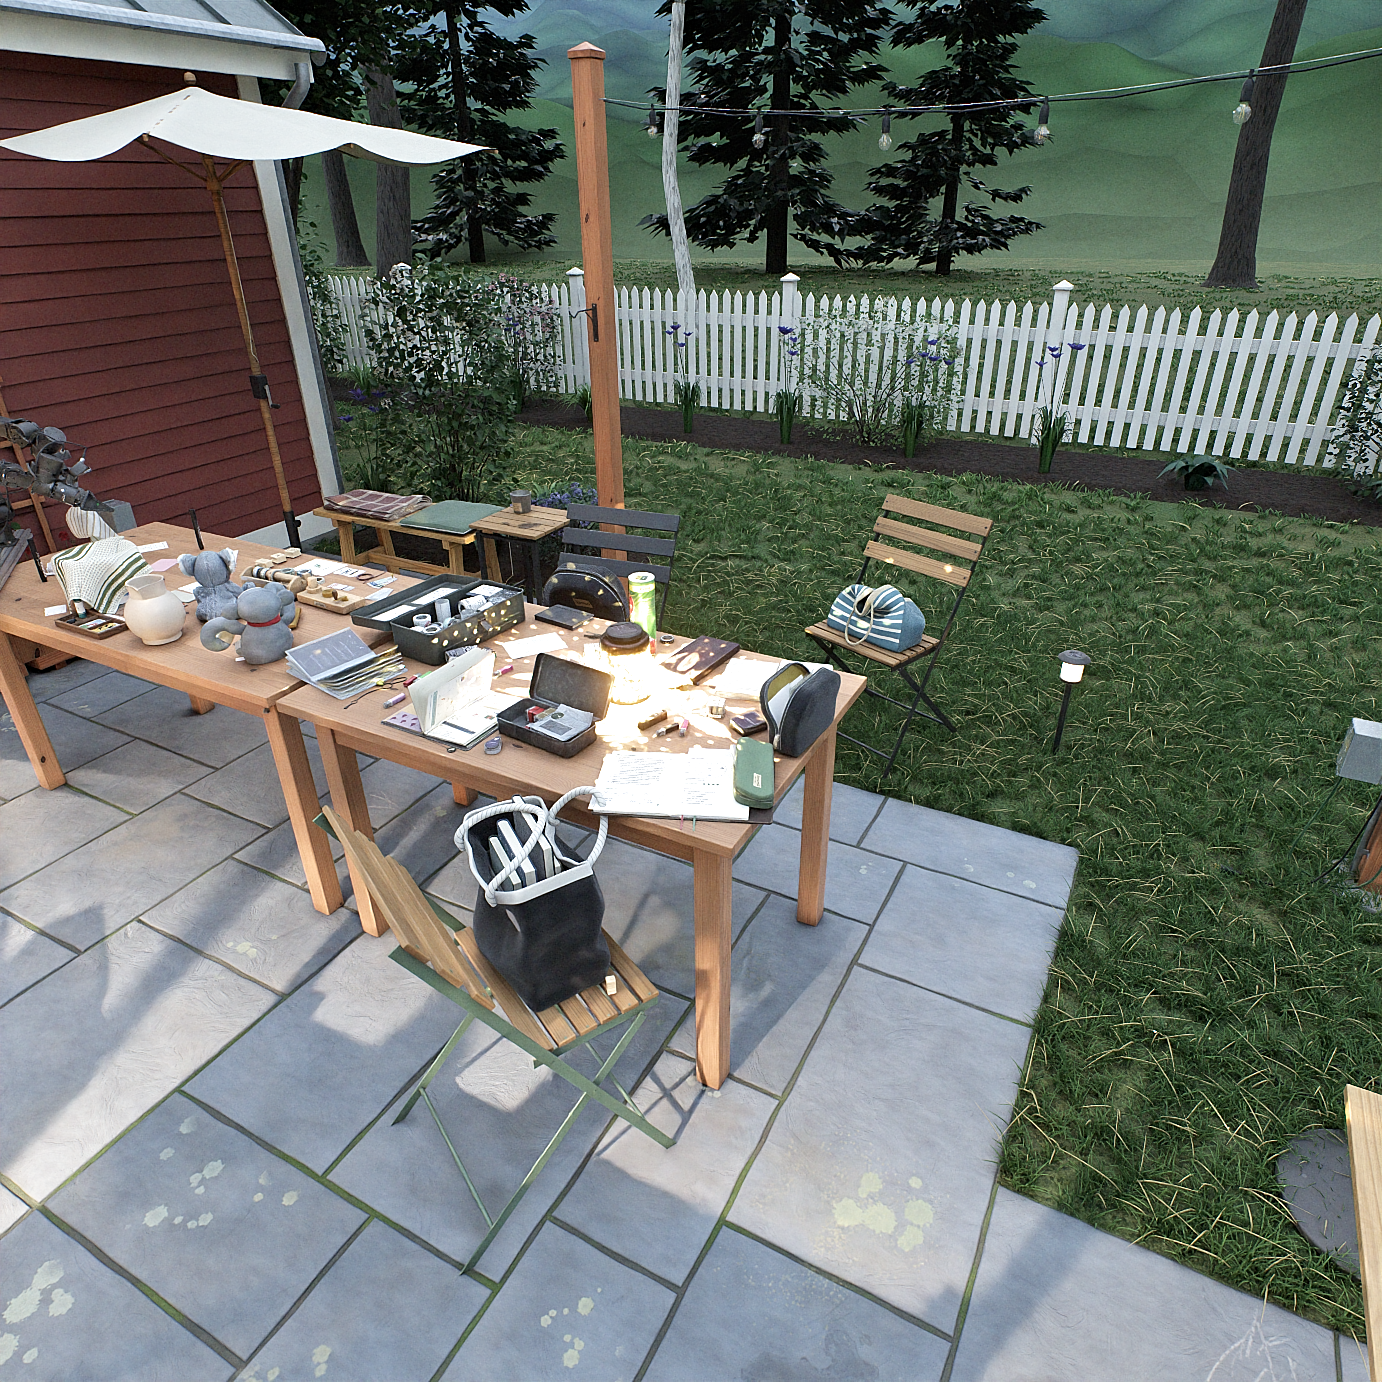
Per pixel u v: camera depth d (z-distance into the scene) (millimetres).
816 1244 1770
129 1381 1580
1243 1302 1669
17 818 3027
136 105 3702
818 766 2291
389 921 1378
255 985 2372
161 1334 1645
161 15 3735
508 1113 2031
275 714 2285
